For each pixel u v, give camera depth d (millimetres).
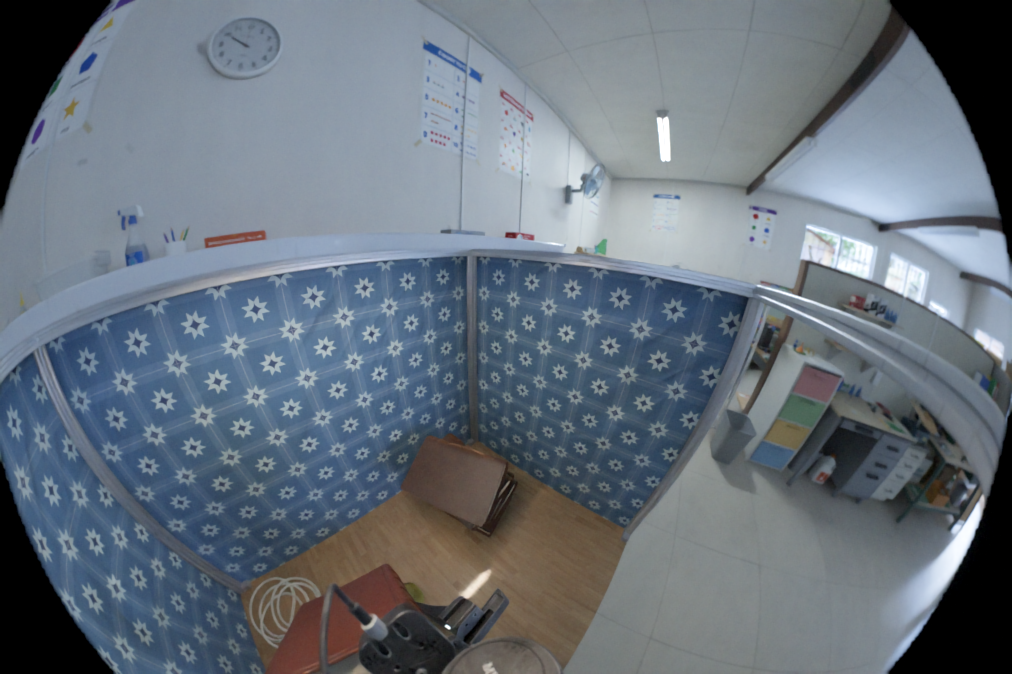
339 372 389
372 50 602
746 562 626
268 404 291
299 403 335
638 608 607
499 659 58
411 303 481
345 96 639
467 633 116
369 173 875
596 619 599
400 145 932
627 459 442
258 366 271
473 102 1140
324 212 786
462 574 391
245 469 260
